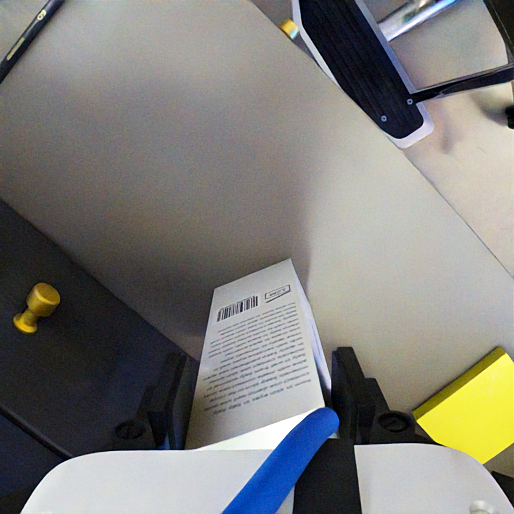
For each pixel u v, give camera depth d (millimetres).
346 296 279
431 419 296
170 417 133
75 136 251
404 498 79
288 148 252
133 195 261
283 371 165
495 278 275
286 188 259
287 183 258
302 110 245
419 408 303
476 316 283
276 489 71
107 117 247
